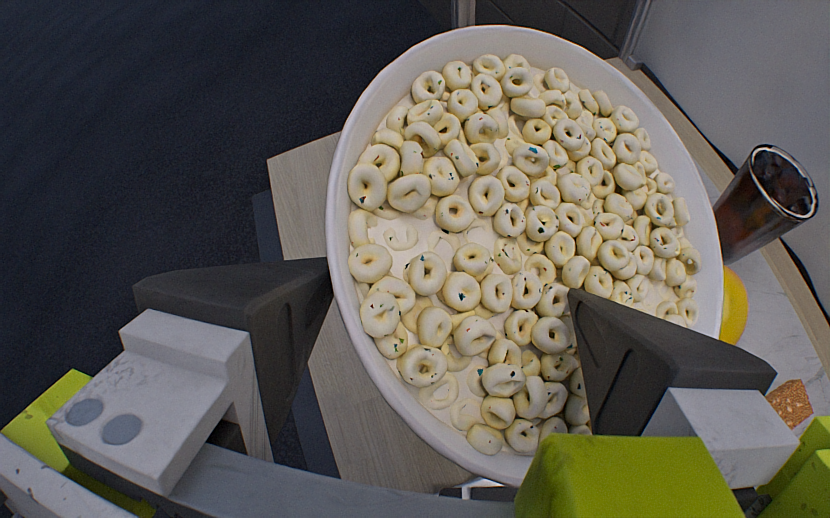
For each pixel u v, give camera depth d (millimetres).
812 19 224
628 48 488
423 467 309
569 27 885
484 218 119
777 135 333
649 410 57
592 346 89
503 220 114
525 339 109
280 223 431
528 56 134
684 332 71
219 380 51
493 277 108
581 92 142
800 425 271
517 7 1078
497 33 121
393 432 324
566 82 136
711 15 345
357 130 100
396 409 86
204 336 54
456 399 105
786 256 355
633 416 62
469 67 130
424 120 111
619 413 67
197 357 50
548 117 127
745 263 356
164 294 56
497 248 117
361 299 103
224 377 51
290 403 78
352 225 102
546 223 119
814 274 331
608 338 79
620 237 130
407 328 105
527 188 120
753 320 327
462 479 302
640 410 60
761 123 349
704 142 437
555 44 129
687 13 383
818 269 324
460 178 119
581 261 114
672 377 53
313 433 331
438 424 98
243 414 56
